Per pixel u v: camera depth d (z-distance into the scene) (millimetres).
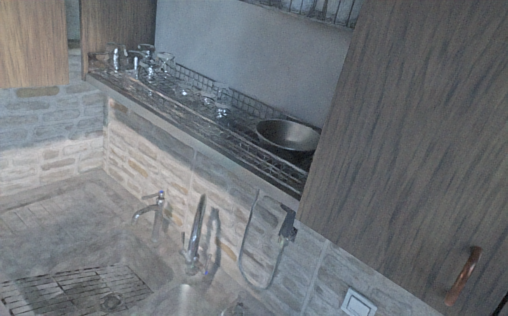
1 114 1417
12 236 1367
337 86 605
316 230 700
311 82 957
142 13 1258
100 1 1135
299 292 1168
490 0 460
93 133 1736
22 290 1173
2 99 1397
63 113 1583
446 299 533
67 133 1643
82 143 1717
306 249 1114
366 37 558
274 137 912
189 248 1041
